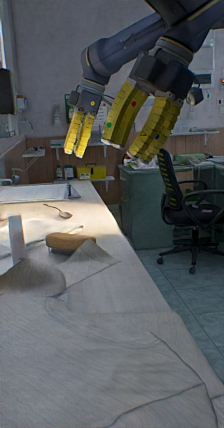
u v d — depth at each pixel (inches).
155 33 43.29
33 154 178.34
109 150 216.80
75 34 203.26
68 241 28.98
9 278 23.98
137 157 27.54
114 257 29.14
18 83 198.63
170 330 18.67
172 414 13.20
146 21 43.28
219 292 118.46
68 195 50.38
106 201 222.11
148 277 25.28
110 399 14.29
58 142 211.61
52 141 211.08
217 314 105.73
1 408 13.91
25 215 43.29
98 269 26.77
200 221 131.23
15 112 104.77
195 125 220.95
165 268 138.76
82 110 42.58
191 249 142.03
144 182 153.72
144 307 21.38
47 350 17.19
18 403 14.12
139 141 27.14
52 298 22.05
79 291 23.74
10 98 101.12
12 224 23.94
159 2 22.91
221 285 123.13
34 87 205.55
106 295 23.03
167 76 26.30
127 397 14.35
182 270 136.29
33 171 213.45
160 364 16.10
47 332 18.72
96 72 42.71
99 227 37.20
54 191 54.87
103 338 18.32
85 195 52.71
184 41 26.25
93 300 22.49
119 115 28.62
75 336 18.53
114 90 211.31
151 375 15.49
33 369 15.97
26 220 38.48
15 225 23.92
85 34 203.91
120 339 18.15
